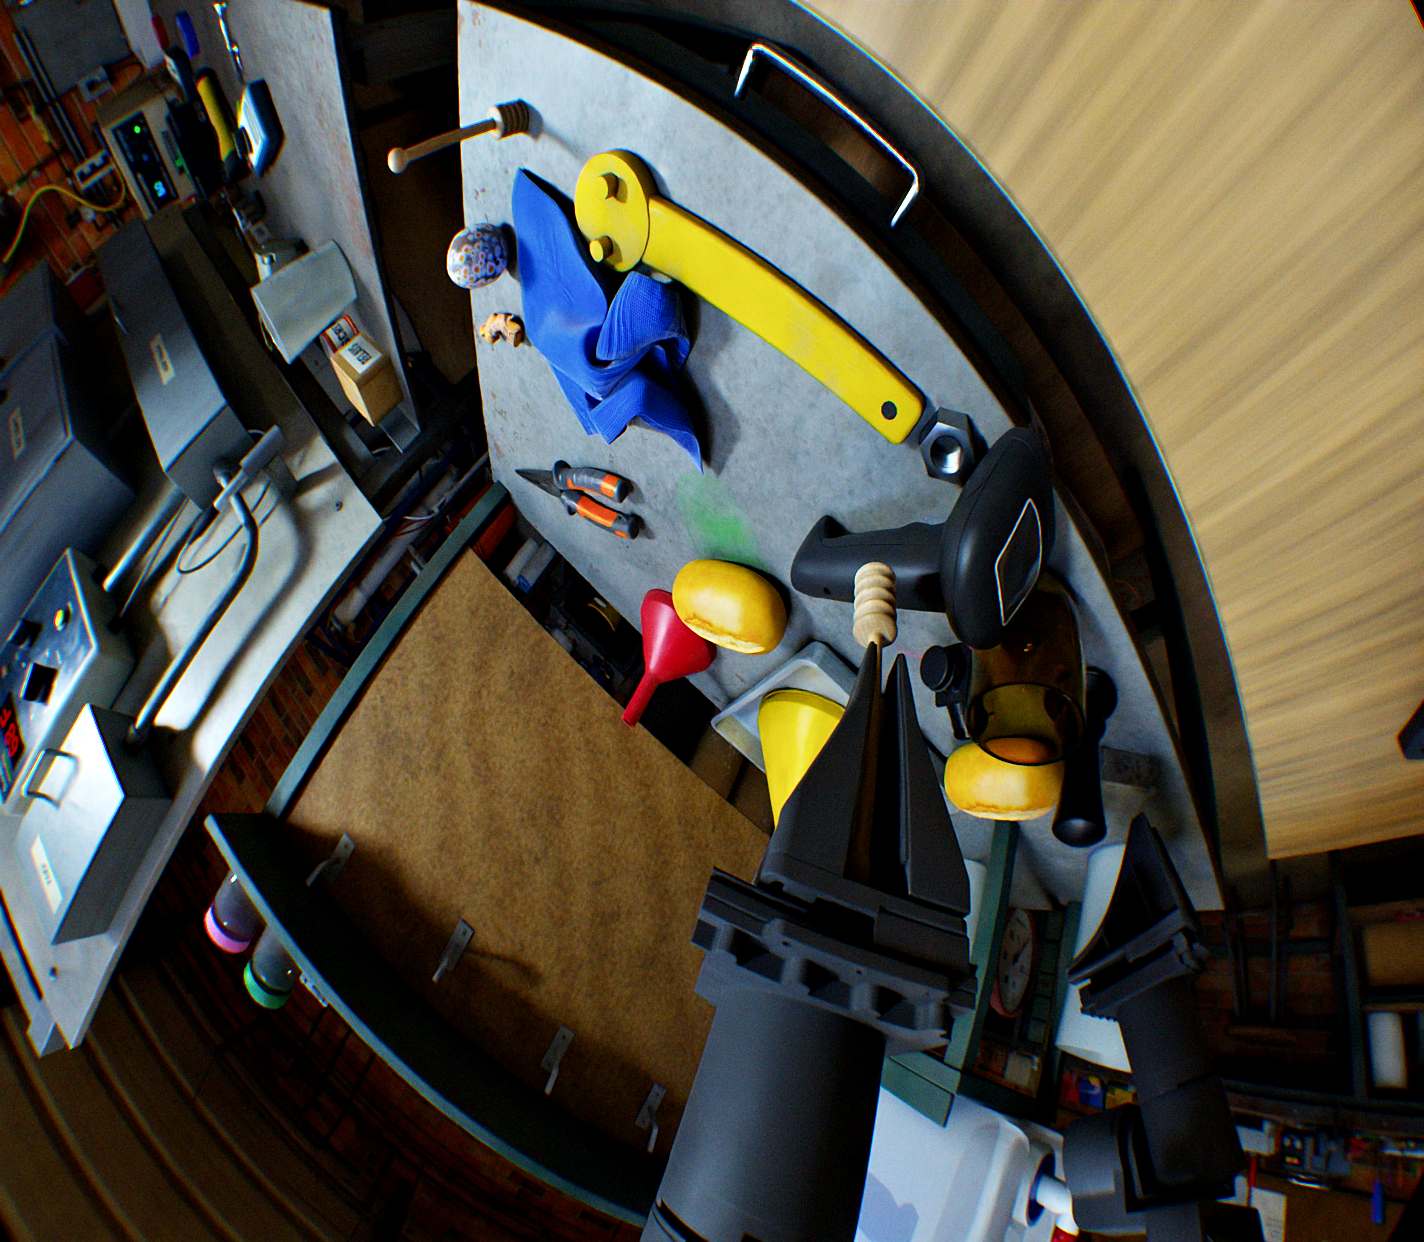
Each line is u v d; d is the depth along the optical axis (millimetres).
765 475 306
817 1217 51
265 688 351
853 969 76
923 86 92
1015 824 373
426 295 1749
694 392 294
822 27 493
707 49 343
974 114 88
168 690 251
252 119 196
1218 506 93
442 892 409
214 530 351
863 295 185
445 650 504
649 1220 60
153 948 710
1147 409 101
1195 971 116
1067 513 178
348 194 251
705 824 567
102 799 155
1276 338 51
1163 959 126
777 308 204
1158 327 84
